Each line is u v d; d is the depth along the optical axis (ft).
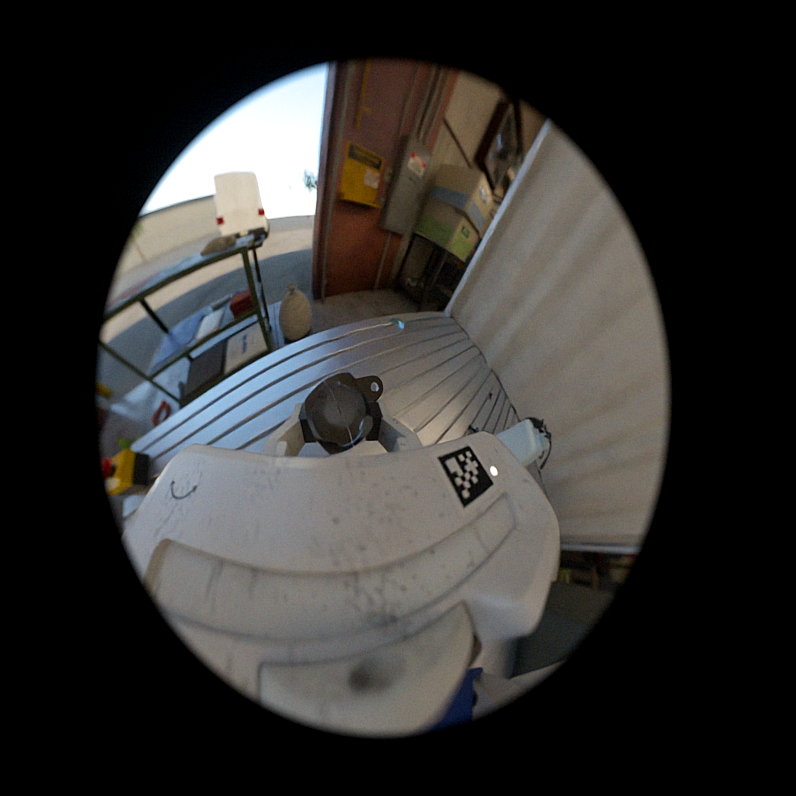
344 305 5.268
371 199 2.639
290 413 0.751
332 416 0.320
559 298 0.604
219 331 1.497
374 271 5.600
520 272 0.863
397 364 1.153
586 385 0.544
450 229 3.204
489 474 0.169
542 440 0.545
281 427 0.214
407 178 2.068
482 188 1.634
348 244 3.845
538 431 0.693
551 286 0.622
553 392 0.971
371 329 1.296
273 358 0.855
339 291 5.451
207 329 1.318
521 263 0.800
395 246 4.890
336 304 5.180
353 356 1.064
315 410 0.247
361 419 0.270
